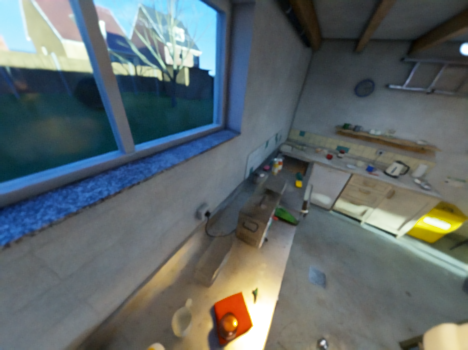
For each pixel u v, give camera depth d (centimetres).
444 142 213.0
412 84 204.6
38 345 44.8
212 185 104.0
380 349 134.7
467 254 231.9
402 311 160.6
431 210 223.0
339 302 161.2
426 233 238.8
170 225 79.2
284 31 119.5
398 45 196.4
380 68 212.3
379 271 194.4
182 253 96.0
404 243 236.4
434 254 225.3
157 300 77.5
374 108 232.6
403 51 196.5
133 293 71.8
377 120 236.7
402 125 225.8
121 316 67.8
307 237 225.9
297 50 166.6
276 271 95.7
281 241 114.2
